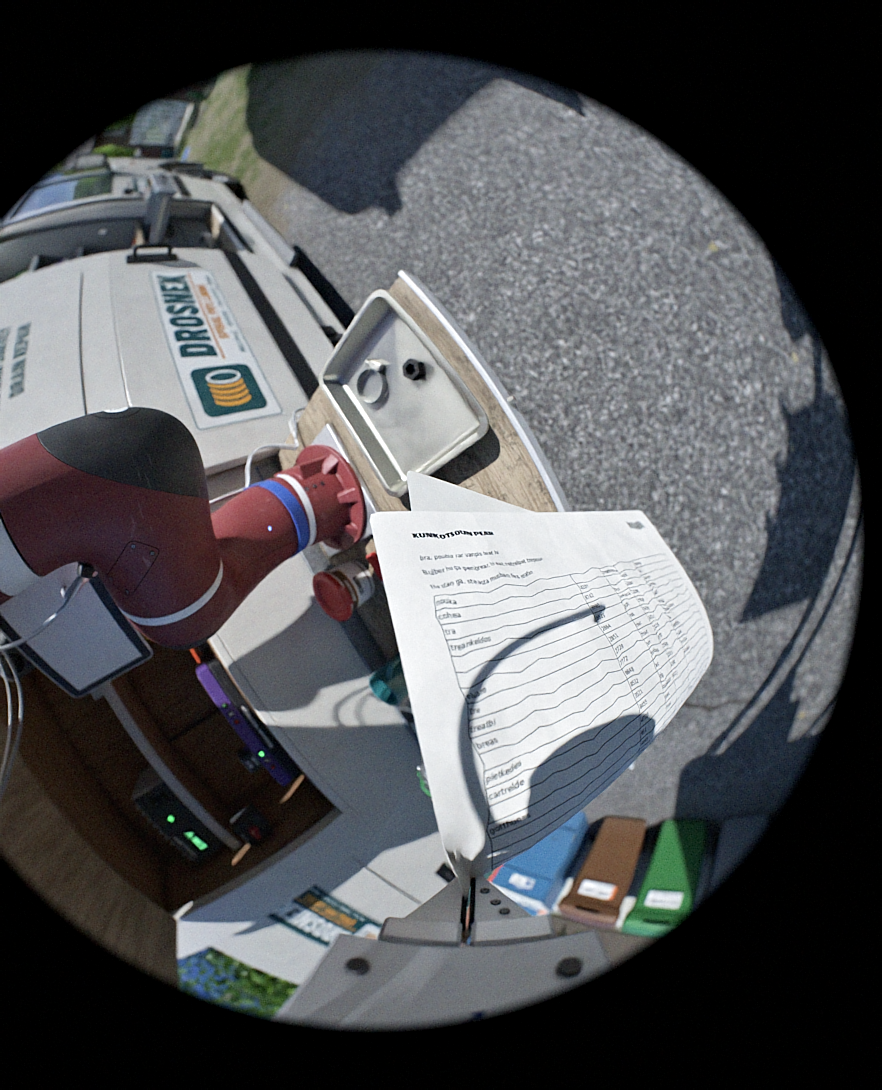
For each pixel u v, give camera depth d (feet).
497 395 0.928
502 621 0.451
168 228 2.600
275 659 1.765
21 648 0.586
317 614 2.040
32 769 0.726
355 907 1.616
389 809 1.769
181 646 0.906
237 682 1.581
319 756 1.677
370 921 1.563
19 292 0.831
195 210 2.857
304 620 1.970
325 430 1.579
